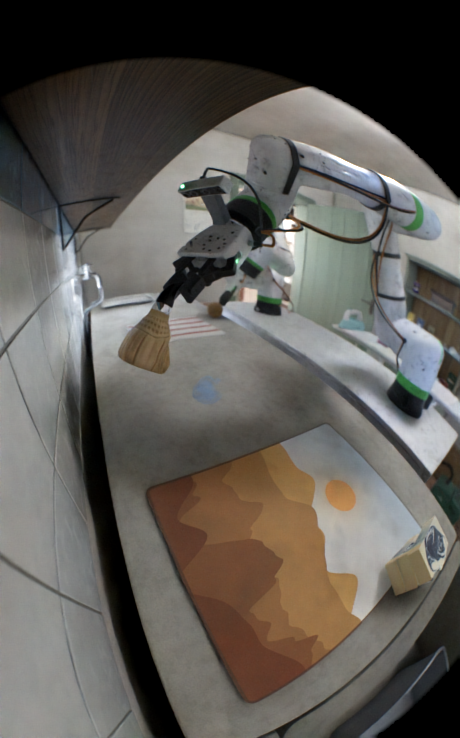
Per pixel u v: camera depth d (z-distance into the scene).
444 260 0.619
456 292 0.663
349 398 0.577
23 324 0.197
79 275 0.895
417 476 0.324
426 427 0.430
